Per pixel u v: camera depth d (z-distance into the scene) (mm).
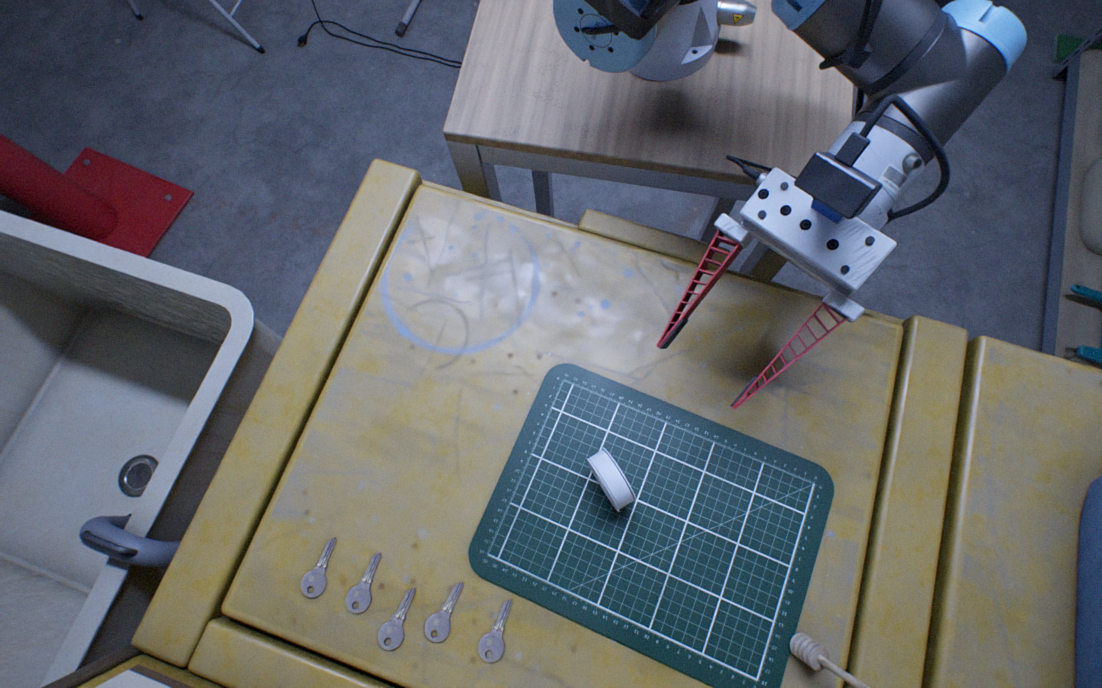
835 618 488
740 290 580
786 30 637
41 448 938
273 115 1773
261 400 556
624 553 504
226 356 638
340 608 497
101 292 905
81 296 977
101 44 1869
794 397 546
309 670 485
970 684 473
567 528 512
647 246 597
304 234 1646
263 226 1656
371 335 572
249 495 529
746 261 822
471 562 504
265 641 495
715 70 622
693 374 554
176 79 1821
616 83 619
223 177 1709
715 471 524
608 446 533
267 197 1685
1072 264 1469
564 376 554
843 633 484
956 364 555
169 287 665
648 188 1672
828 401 544
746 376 553
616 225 604
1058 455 527
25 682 624
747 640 482
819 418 539
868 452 529
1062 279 1457
